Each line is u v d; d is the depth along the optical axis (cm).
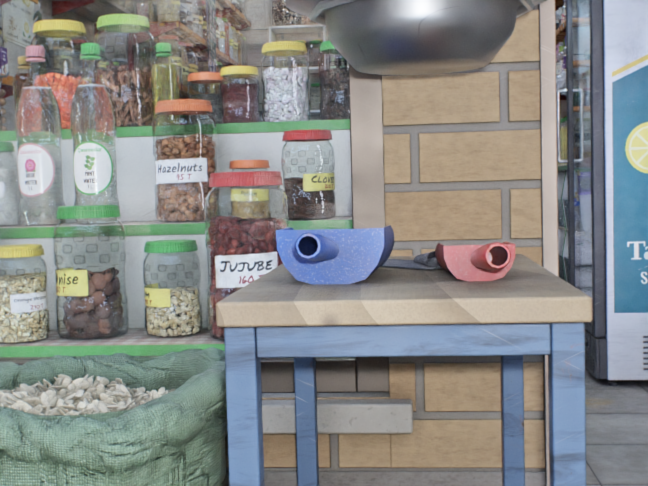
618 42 365.2
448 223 121.1
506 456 114.1
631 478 259.8
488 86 119.5
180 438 88.3
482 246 78.3
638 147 366.9
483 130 120.2
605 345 373.4
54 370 112.4
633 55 365.0
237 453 74.6
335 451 124.7
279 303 73.1
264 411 121.3
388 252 92.5
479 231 120.8
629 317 371.4
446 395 122.5
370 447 124.0
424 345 72.8
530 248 120.2
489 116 119.8
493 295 73.0
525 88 119.0
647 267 369.5
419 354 72.9
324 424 120.7
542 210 119.8
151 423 86.1
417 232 121.6
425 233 121.5
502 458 116.2
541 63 118.6
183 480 92.2
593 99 367.5
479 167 120.3
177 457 91.4
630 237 369.4
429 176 121.0
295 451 124.9
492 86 119.5
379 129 124.1
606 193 369.4
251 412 74.3
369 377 126.3
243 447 74.6
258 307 73.2
